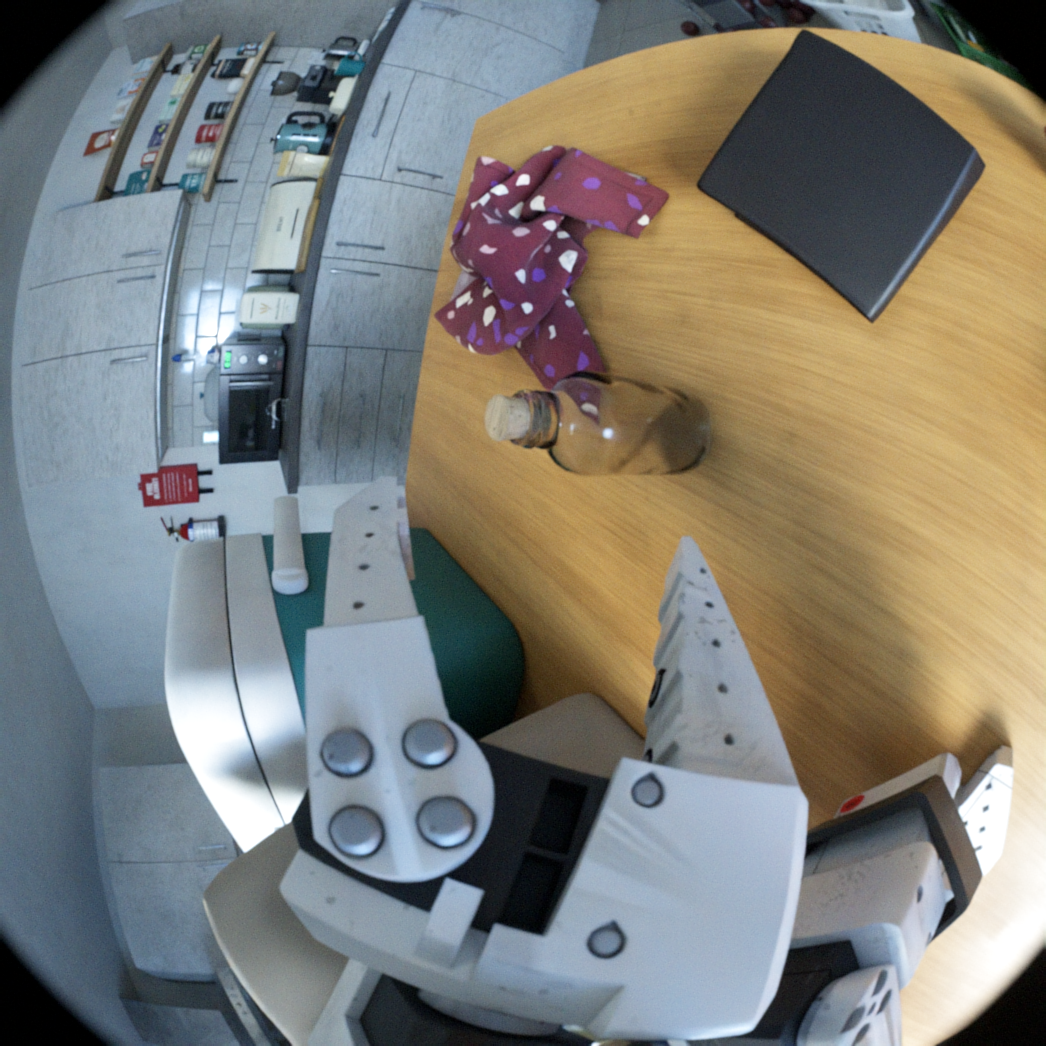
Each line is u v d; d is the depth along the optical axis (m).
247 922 0.116
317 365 1.345
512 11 0.883
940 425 0.106
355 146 1.021
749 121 0.101
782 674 0.167
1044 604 0.069
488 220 0.224
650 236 0.200
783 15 0.460
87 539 1.426
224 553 0.323
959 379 0.095
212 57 0.644
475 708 0.309
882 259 0.098
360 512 0.097
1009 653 0.081
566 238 0.231
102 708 1.694
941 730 0.102
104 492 1.425
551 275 0.234
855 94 0.066
